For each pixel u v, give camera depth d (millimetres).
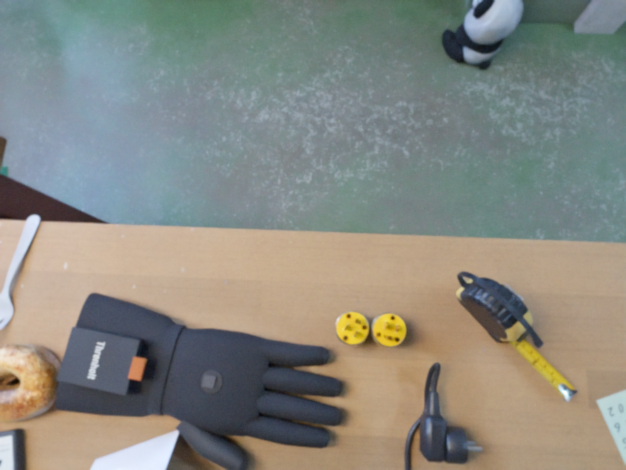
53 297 492
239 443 451
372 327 437
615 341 456
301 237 494
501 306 400
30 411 442
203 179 1475
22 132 1543
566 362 454
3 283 498
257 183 1464
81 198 1480
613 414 440
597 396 445
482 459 438
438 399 429
